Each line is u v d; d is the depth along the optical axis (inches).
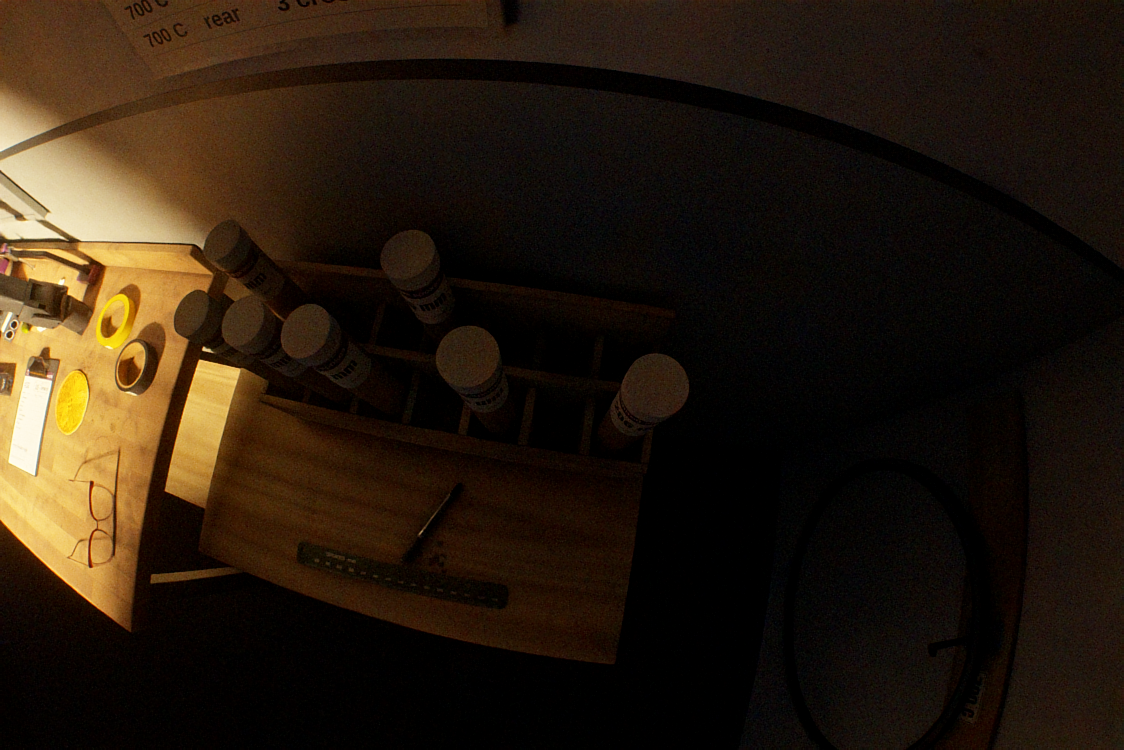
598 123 11.69
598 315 20.67
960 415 23.53
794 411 34.96
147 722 40.84
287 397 24.12
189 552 50.96
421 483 25.07
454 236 18.71
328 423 24.92
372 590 23.07
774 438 45.88
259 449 25.66
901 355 21.18
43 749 32.92
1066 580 11.56
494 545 23.95
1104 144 5.34
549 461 21.53
